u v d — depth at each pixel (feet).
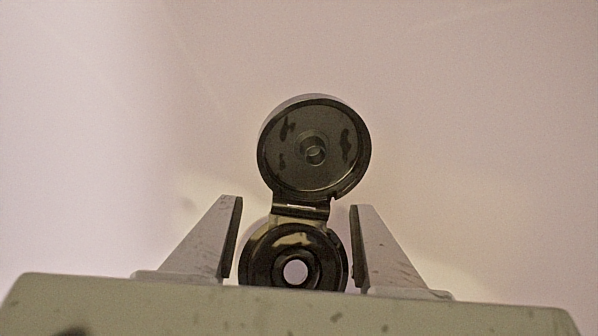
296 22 0.706
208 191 0.689
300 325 0.218
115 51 0.721
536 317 0.230
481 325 0.224
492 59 0.680
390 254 0.359
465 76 0.680
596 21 0.675
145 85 0.712
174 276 0.315
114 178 0.701
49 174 0.709
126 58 0.718
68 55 0.725
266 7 0.711
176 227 0.687
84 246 0.694
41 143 0.714
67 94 0.719
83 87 0.719
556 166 0.659
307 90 0.694
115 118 0.710
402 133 0.678
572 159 0.658
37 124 0.718
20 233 0.703
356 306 0.228
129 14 0.725
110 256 0.690
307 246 0.380
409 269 0.345
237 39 0.709
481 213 0.660
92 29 0.727
